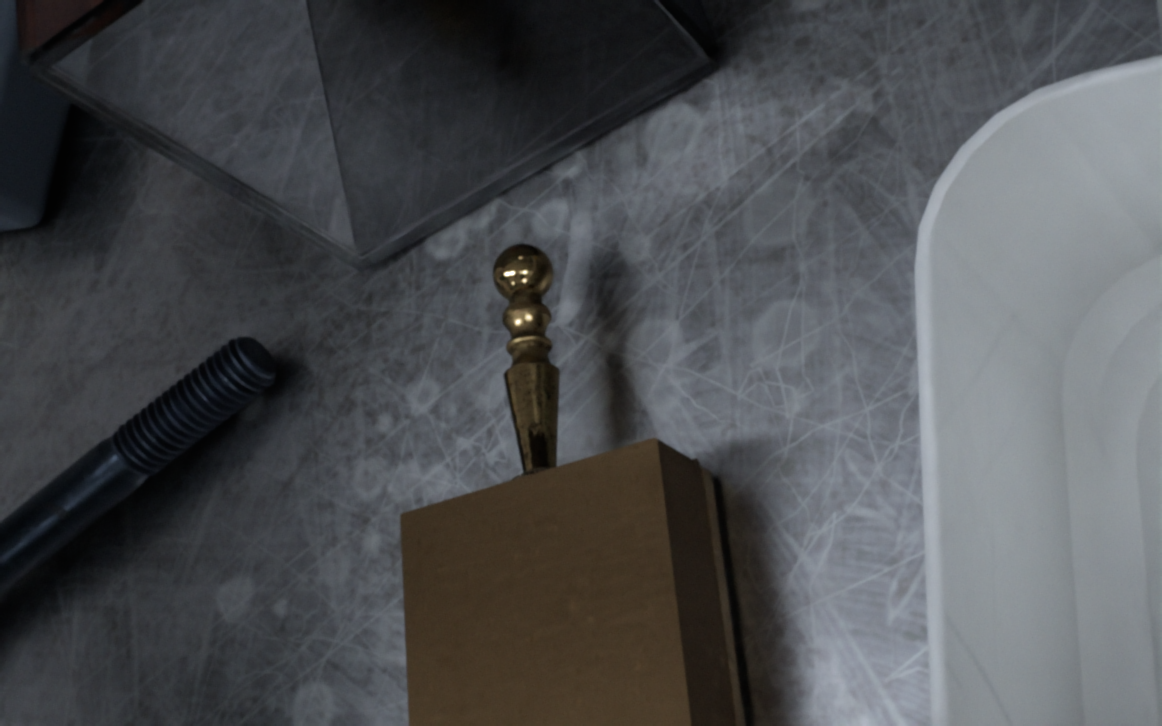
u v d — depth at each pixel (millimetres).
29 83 327
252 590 266
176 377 294
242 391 273
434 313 265
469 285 263
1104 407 196
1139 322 197
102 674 278
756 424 226
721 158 245
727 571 221
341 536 260
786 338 228
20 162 324
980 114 224
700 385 233
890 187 228
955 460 165
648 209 249
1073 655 182
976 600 163
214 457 281
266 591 264
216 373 273
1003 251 182
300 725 251
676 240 244
